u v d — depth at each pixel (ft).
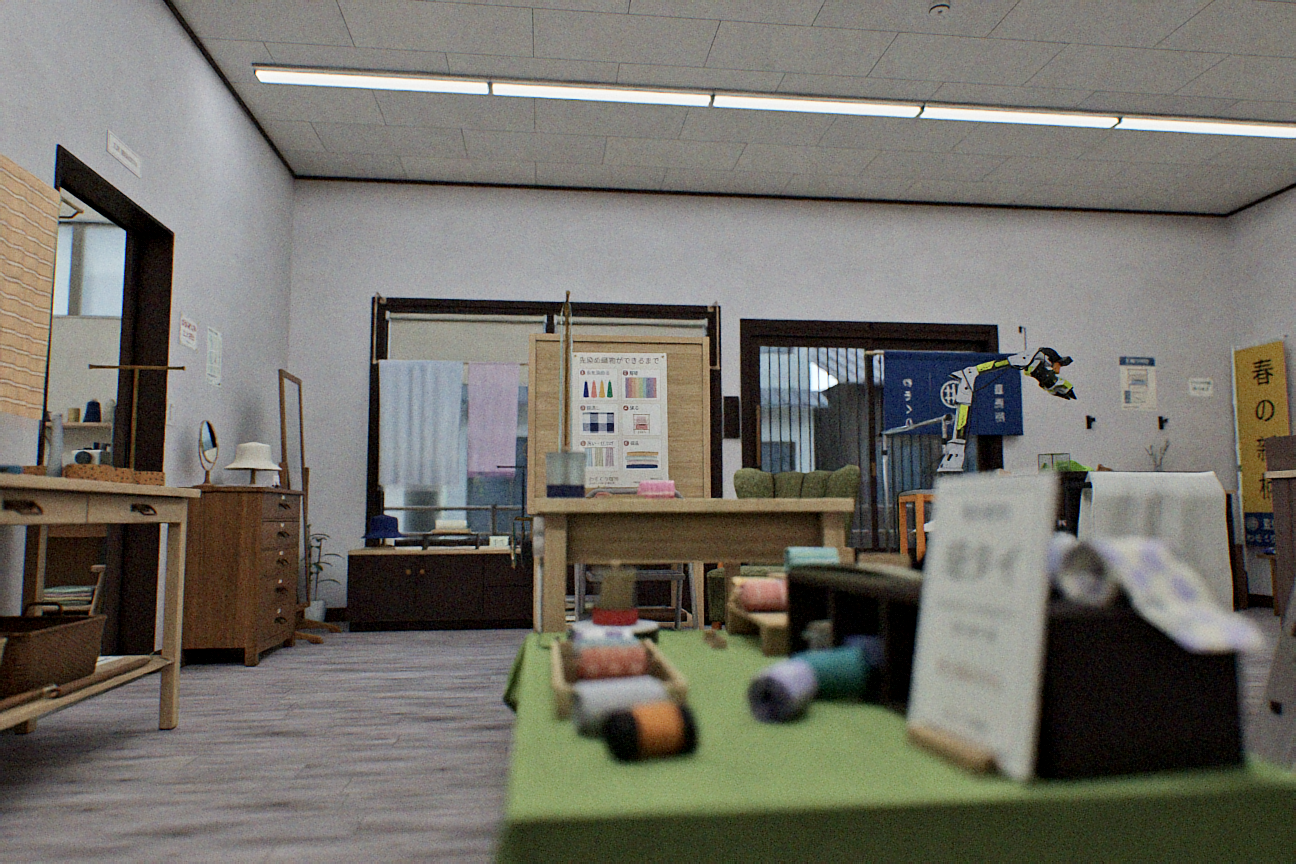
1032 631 2.794
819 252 21.648
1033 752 2.967
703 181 20.729
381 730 9.476
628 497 6.802
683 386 12.764
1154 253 22.757
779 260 21.504
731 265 21.343
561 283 20.794
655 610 13.182
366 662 13.943
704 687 4.341
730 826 2.522
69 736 9.263
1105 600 3.040
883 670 3.854
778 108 16.676
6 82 9.410
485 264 20.617
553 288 20.759
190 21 13.982
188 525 13.664
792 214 21.655
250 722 9.870
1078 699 2.798
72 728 9.617
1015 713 2.804
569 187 20.995
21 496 6.743
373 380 20.011
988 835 2.611
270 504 14.253
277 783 7.595
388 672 13.033
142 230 13.311
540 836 2.466
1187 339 22.641
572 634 5.760
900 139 18.457
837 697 3.989
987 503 3.148
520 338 20.732
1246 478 21.936
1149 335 22.522
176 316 13.808
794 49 14.885
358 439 19.893
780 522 6.902
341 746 8.818
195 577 13.605
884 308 21.717
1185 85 16.181
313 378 19.899
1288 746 6.244
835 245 21.716
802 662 4.007
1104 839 2.650
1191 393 22.503
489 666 13.527
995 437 21.702
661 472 12.602
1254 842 2.726
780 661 5.115
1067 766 2.767
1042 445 21.885
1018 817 2.627
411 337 20.426
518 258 20.725
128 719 10.039
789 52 14.981
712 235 21.356
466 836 6.316
